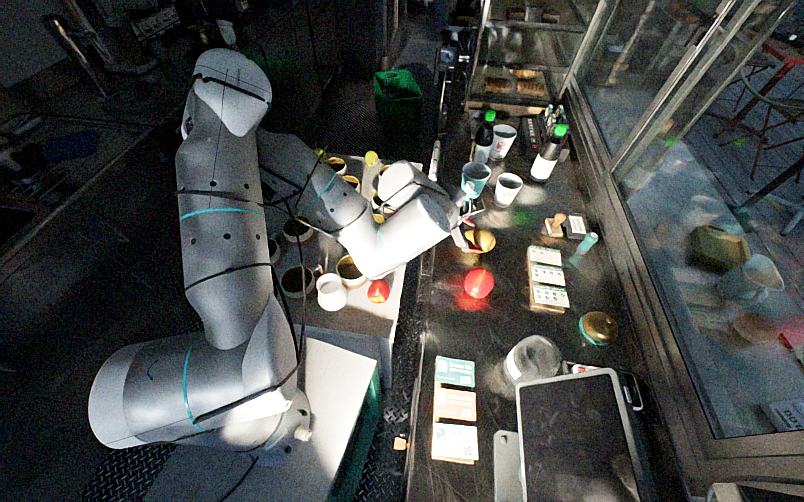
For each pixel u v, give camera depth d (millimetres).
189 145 395
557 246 935
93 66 1328
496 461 599
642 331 712
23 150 1039
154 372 342
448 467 599
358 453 1186
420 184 622
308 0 2509
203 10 1942
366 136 2833
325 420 685
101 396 329
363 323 960
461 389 678
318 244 1144
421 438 628
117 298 1251
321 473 628
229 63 423
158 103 1412
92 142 1214
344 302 952
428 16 4820
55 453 1100
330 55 3131
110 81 1529
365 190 1325
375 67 3483
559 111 1205
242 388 345
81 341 1136
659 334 666
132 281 1306
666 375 633
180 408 336
